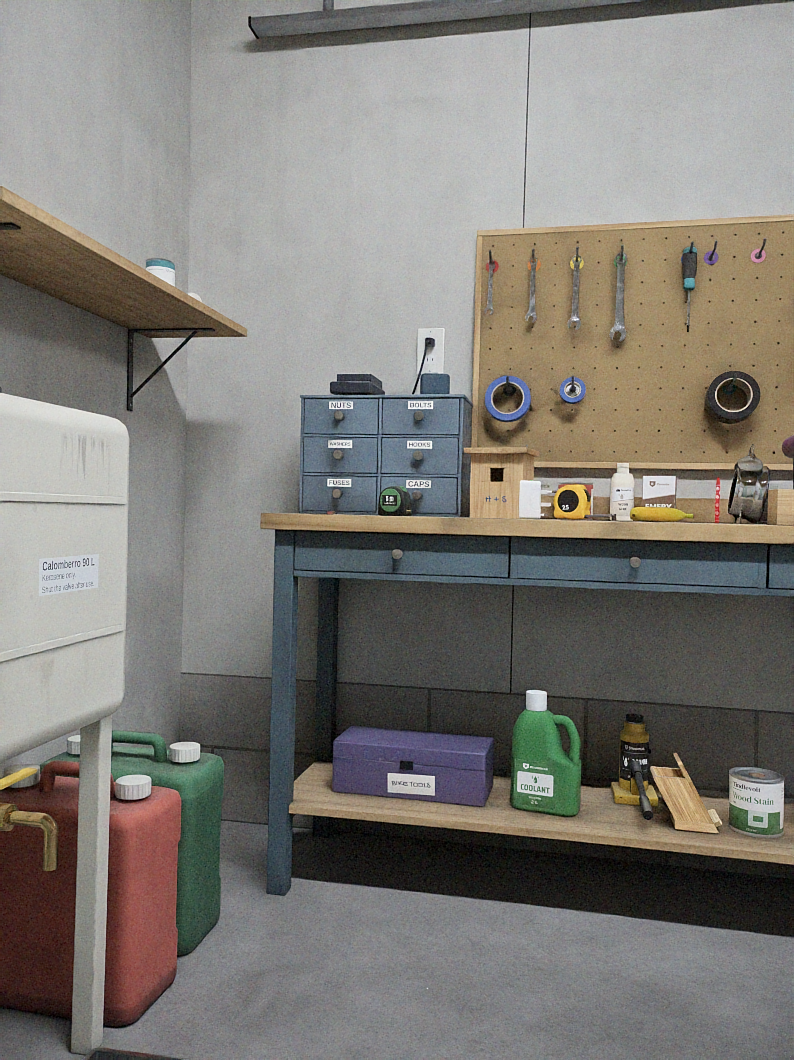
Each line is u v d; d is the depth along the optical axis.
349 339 2.364
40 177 1.781
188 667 2.471
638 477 2.219
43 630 1.201
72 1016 1.415
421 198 2.320
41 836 1.509
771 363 2.131
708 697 2.193
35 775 1.614
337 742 2.079
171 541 2.391
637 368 2.193
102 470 1.338
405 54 2.323
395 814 1.941
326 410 2.163
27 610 1.165
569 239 2.221
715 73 2.171
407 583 2.342
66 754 1.837
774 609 2.159
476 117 2.288
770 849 1.803
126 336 2.126
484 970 1.689
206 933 1.789
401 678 2.349
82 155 1.927
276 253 2.402
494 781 2.197
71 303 1.878
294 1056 1.416
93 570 1.320
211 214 2.438
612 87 2.219
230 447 2.437
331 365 2.375
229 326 2.072
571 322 2.186
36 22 1.764
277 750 1.983
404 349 2.334
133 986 1.486
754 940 1.846
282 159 2.395
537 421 2.243
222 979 1.637
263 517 1.956
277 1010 1.541
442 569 1.905
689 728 2.197
